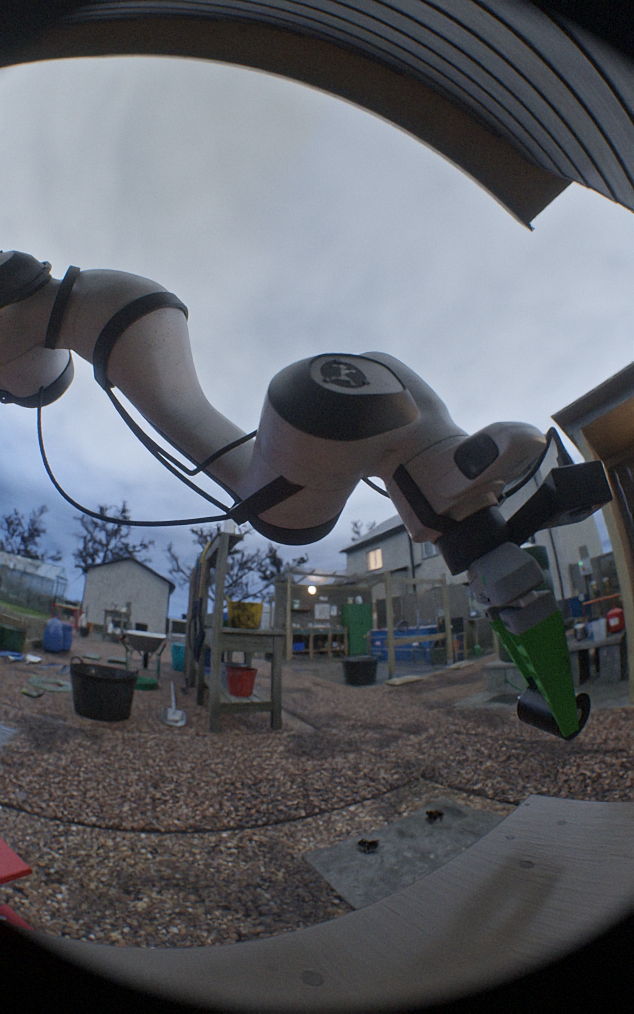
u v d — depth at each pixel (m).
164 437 0.297
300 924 0.226
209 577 3.068
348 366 0.204
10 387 0.244
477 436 0.171
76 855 0.276
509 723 1.494
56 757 0.789
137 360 0.235
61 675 2.226
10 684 1.410
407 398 0.205
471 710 1.999
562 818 0.078
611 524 1.518
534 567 0.134
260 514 0.267
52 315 0.201
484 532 0.189
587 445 1.801
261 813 0.803
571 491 0.164
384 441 0.206
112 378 0.247
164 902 0.229
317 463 0.198
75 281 0.213
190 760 1.227
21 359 0.224
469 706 2.133
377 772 1.183
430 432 0.217
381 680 4.011
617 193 0.252
